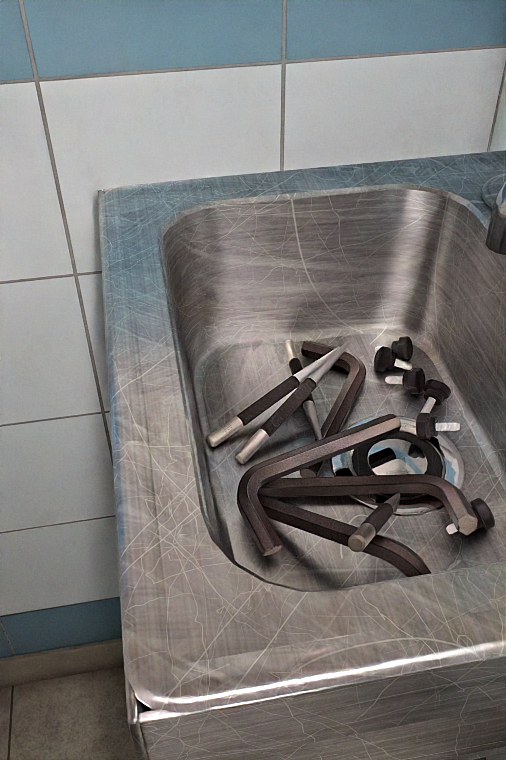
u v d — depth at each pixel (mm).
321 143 667
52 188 649
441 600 293
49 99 599
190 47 592
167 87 610
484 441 522
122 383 387
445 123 676
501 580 299
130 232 503
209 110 628
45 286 712
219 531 462
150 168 653
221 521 472
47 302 724
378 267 589
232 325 595
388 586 298
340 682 269
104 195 539
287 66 616
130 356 404
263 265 570
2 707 1143
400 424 508
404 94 650
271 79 621
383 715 293
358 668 271
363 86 639
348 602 293
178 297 539
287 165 675
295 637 282
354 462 510
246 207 539
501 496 487
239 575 302
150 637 280
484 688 294
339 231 564
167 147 643
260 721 277
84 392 808
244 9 581
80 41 575
